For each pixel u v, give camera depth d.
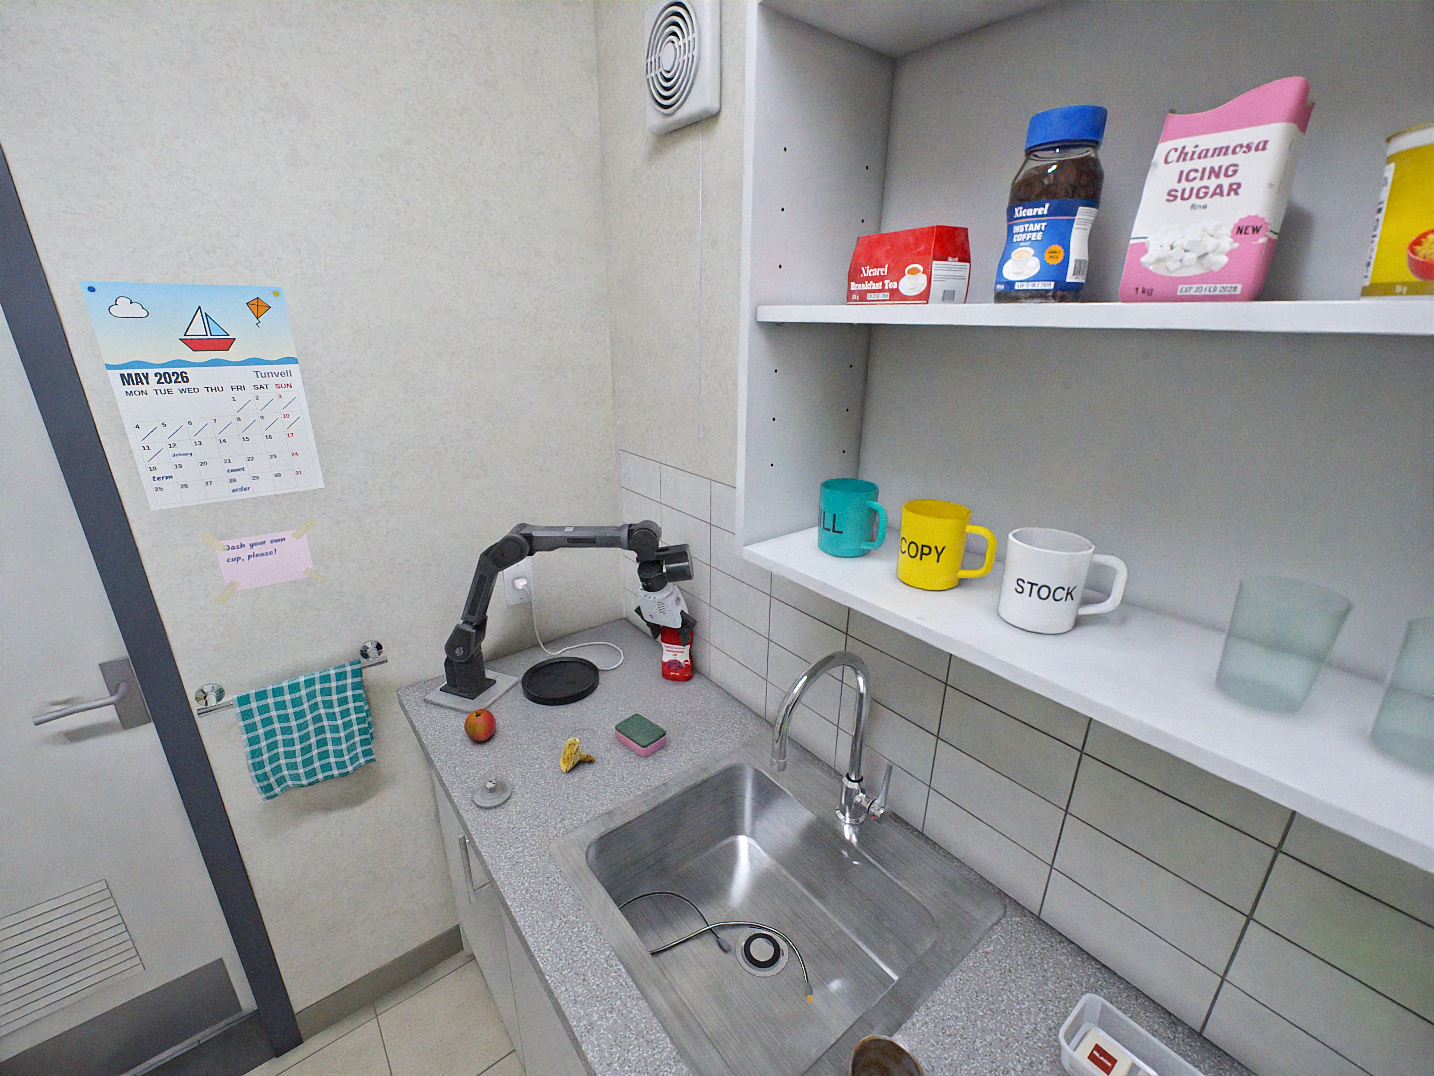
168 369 1.070
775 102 0.711
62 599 1.183
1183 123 0.484
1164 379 0.647
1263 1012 0.708
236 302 1.101
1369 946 0.621
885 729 1.081
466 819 1.088
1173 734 0.492
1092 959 0.860
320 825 1.452
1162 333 0.641
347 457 1.276
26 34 0.882
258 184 1.076
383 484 1.332
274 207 1.098
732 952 1.040
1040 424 0.756
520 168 1.325
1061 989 0.821
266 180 1.081
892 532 0.943
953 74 0.751
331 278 1.176
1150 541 0.689
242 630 1.247
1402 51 0.482
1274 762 0.461
